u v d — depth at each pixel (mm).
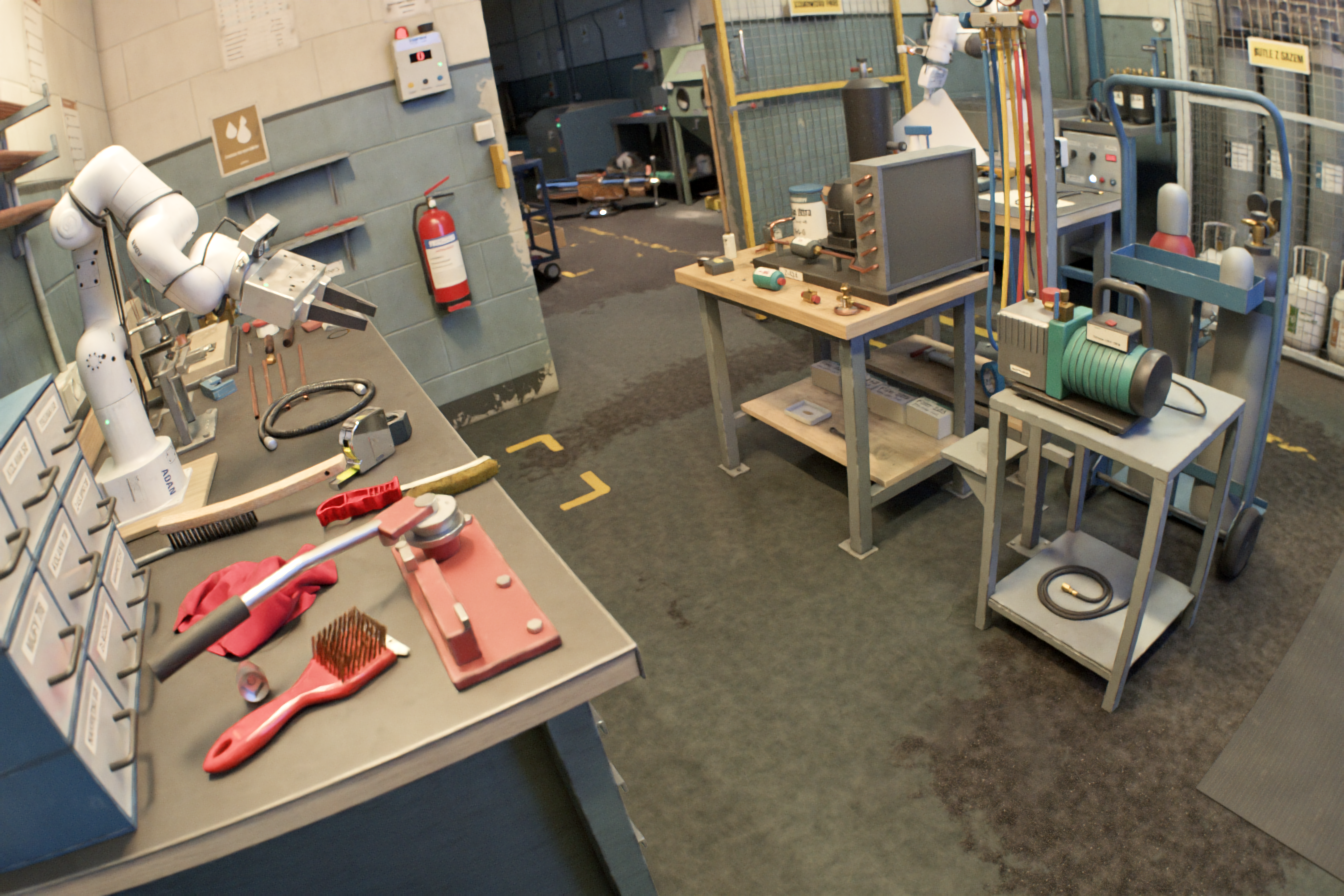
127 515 936
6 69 988
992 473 1589
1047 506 2170
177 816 485
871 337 1870
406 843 686
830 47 3598
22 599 437
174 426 1316
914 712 1606
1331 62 2175
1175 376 1475
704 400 3179
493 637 645
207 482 1022
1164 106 3040
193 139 2315
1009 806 1330
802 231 2450
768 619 1967
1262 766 1200
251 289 921
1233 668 1462
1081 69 3472
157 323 1106
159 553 859
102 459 1240
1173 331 1806
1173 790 1240
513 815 746
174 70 2170
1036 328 1390
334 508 868
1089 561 1771
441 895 734
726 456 2631
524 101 10897
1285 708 1301
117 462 931
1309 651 1413
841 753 1544
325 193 2676
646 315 4256
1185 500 2014
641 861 807
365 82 2596
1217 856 1068
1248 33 2688
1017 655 1689
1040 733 1472
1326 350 2750
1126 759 1347
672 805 1490
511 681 611
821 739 1589
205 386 1419
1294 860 978
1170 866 1092
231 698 615
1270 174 2743
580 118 7481
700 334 3865
